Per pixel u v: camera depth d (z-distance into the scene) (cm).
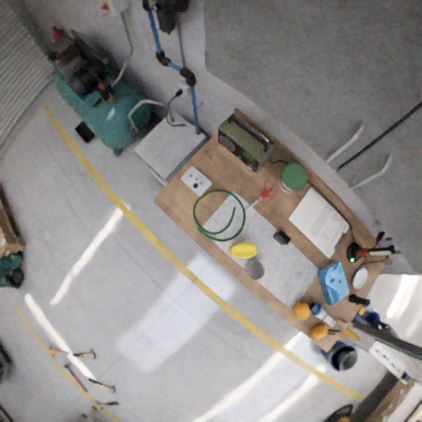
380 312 172.4
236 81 45.4
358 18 14.6
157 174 149.7
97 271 182.2
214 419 153.1
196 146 148.3
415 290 174.5
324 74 27.1
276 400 157.5
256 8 24.0
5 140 211.8
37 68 188.6
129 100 140.0
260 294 94.7
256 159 91.5
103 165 200.6
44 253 183.8
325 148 41.6
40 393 144.9
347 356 150.8
